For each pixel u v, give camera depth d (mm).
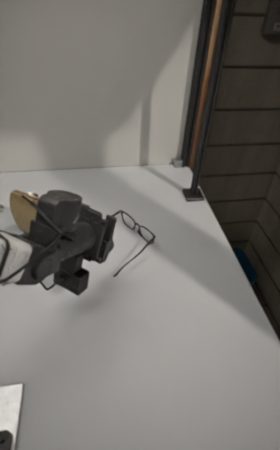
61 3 761
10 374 552
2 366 562
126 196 979
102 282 720
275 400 546
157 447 483
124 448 480
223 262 789
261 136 1330
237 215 1645
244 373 578
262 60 1107
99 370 567
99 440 486
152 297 696
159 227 877
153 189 1016
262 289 1701
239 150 1359
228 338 631
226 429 507
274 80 1168
